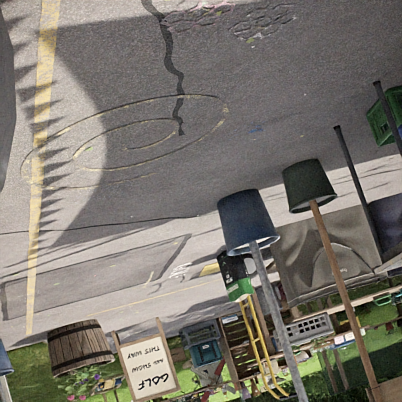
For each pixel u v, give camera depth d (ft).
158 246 18.154
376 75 11.793
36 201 12.496
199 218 16.838
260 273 15.720
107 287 20.913
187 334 34.622
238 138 12.641
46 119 9.675
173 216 16.017
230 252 16.091
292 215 19.453
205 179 14.241
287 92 11.356
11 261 15.486
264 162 14.365
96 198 13.331
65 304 21.402
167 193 14.342
